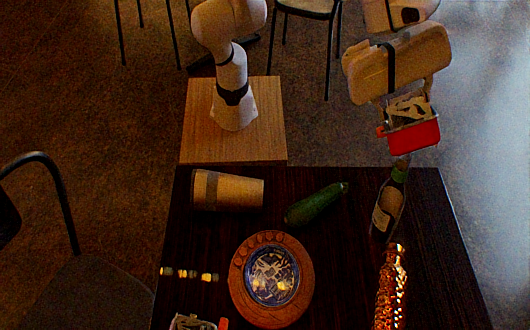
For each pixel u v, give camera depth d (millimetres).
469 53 2700
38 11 3030
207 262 905
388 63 716
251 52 2705
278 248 899
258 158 1344
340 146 2189
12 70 2597
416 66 728
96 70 2593
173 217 978
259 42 2774
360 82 739
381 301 776
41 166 2106
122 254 1797
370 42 2775
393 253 853
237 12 1177
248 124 1441
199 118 1460
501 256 1787
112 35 2832
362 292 862
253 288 855
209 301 851
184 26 2896
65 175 2070
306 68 2600
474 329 813
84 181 2046
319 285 872
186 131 1420
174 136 2236
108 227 1881
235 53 1274
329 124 2291
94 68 2606
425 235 946
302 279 852
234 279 849
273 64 2625
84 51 2719
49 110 2366
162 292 863
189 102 1512
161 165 2110
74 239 1261
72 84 2510
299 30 2862
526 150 2170
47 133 2252
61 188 1191
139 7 2778
